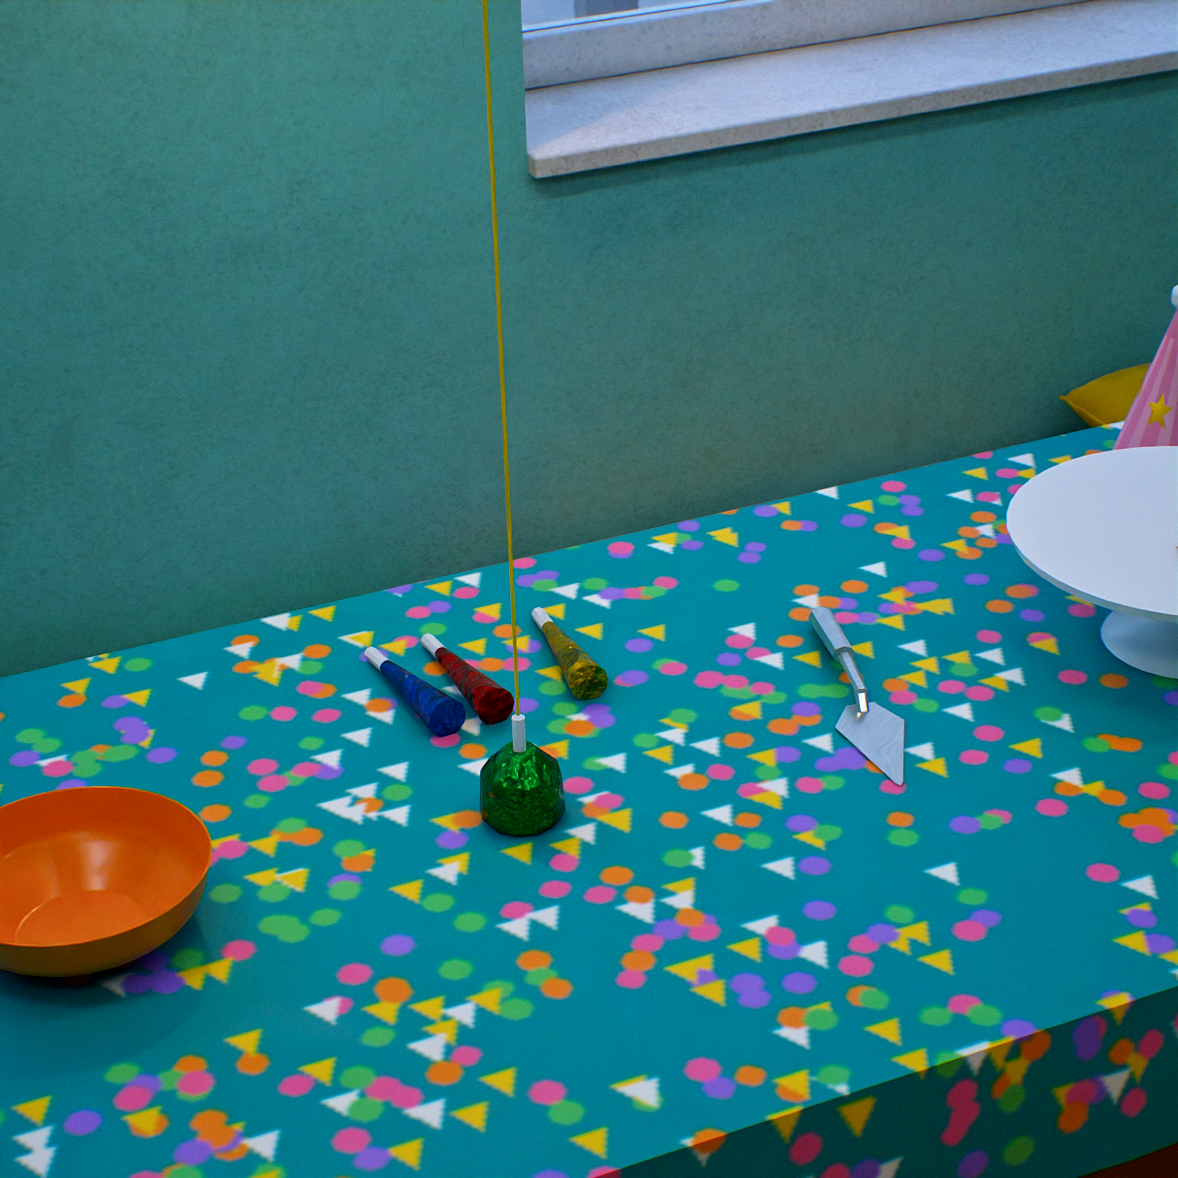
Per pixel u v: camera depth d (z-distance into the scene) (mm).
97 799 1758
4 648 2540
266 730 1934
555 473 2727
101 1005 1632
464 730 1926
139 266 2424
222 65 2371
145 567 2568
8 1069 1576
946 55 2812
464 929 1696
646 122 2623
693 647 2031
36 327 2407
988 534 2196
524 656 2026
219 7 2346
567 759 1885
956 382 2905
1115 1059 1621
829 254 2754
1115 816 1796
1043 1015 1596
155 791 1860
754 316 2748
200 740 1923
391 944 1683
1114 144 2852
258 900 1732
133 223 2402
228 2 2347
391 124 2470
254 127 2411
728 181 2659
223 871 1765
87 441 2480
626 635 2052
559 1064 1566
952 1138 1591
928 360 2874
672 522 2822
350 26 2408
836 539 2195
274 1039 1596
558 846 1781
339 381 2568
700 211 2661
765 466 2842
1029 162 2813
